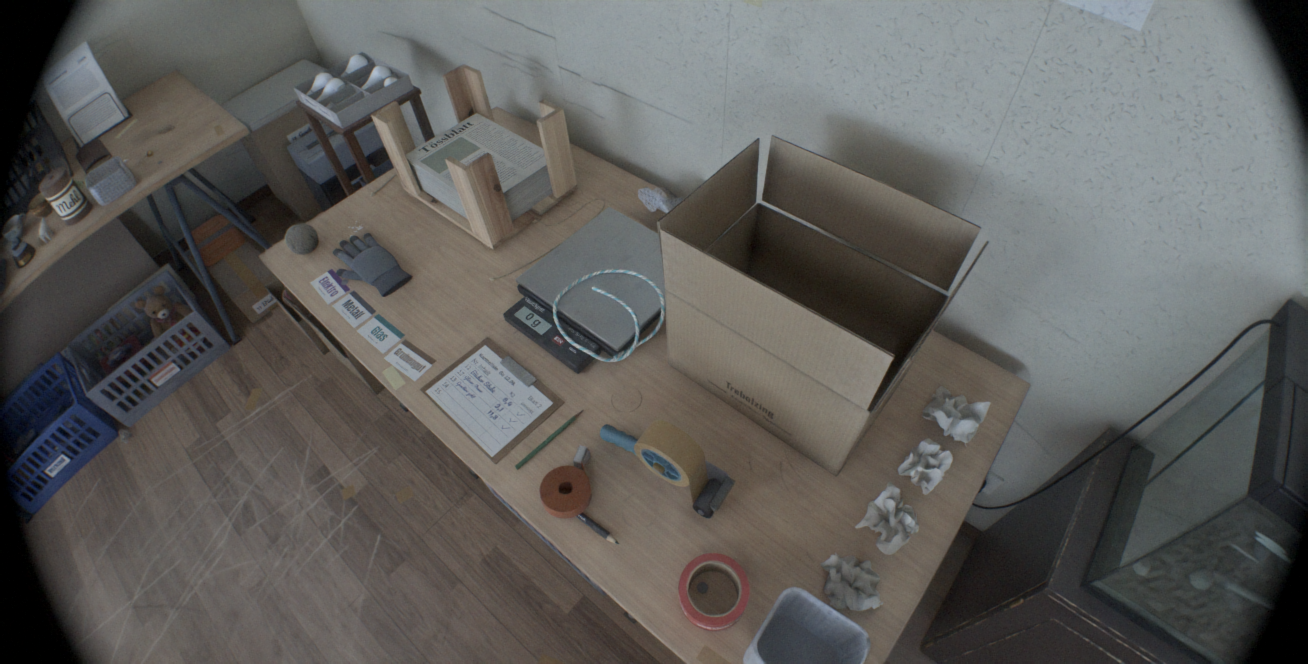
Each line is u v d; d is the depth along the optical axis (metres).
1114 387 1.028
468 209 1.286
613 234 1.320
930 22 0.848
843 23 0.943
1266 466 0.556
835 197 0.971
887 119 1.007
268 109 2.230
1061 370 1.090
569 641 1.519
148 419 1.960
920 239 0.912
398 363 1.172
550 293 1.217
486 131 1.460
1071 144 0.822
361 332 1.224
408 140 1.416
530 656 1.496
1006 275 1.045
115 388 1.918
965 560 1.551
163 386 1.987
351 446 1.887
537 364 1.162
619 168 1.536
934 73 0.897
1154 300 0.876
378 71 1.707
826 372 0.812
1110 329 0.964
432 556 1.664
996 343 1.159
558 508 0.940
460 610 1.570
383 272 1.302
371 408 1.975
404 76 1.691
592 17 1.312
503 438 1.060
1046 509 1.150
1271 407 0.607
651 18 1.204
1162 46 0.657
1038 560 1.013
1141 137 0.746
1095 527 0.949
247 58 2.329
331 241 1.403
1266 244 0.699
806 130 1.137
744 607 0.831
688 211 0.915
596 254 1.283
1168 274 0.835
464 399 1.113
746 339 0.903
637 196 1.465
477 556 1.662
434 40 1.830
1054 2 0.716
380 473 1.827
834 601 0.869
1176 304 0.853
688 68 1.230
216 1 2.107
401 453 1.869
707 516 0.950
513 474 1.020
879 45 0.927
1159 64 0.673
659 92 1.334
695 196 0.910
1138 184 0.788
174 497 1.774
